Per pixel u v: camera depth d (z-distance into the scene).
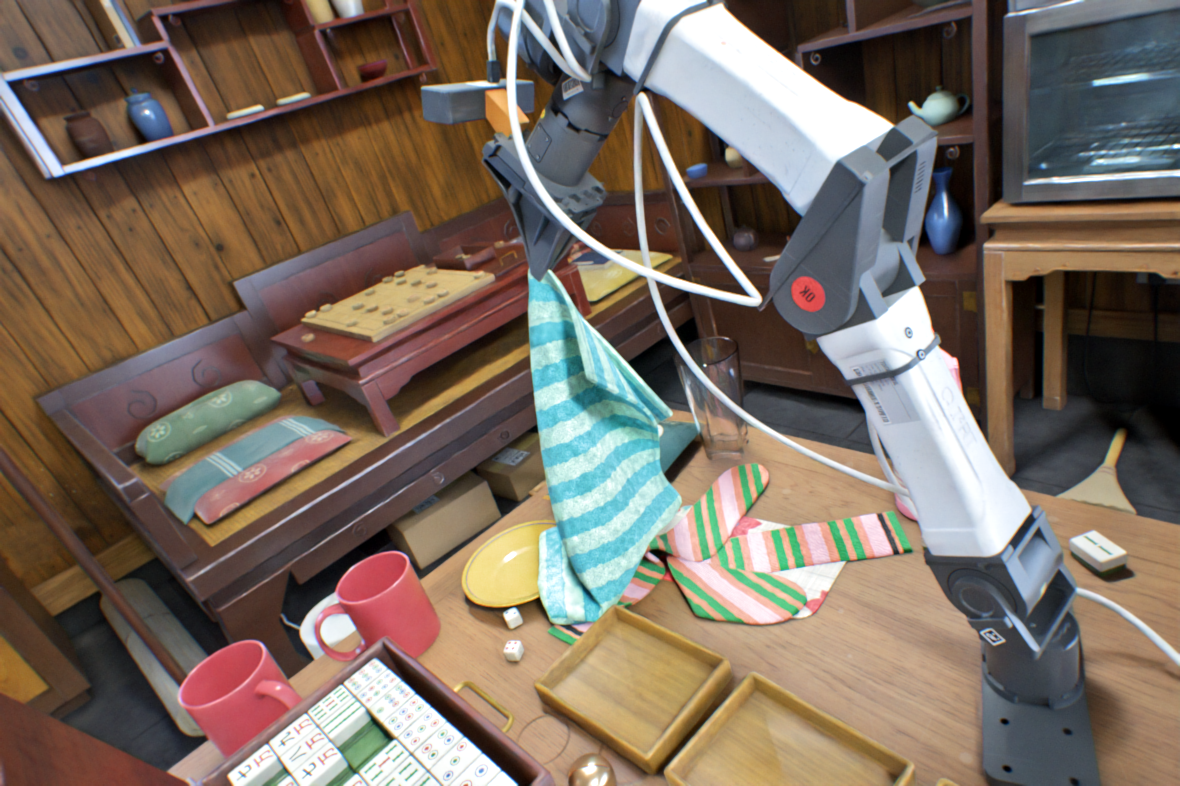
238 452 2.096
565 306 0.733
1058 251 1.561
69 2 2.187
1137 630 0.623
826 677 0.658
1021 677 0.569
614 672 0.719
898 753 0.583
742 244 2.444
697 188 2.740
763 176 2.130
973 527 0.528
